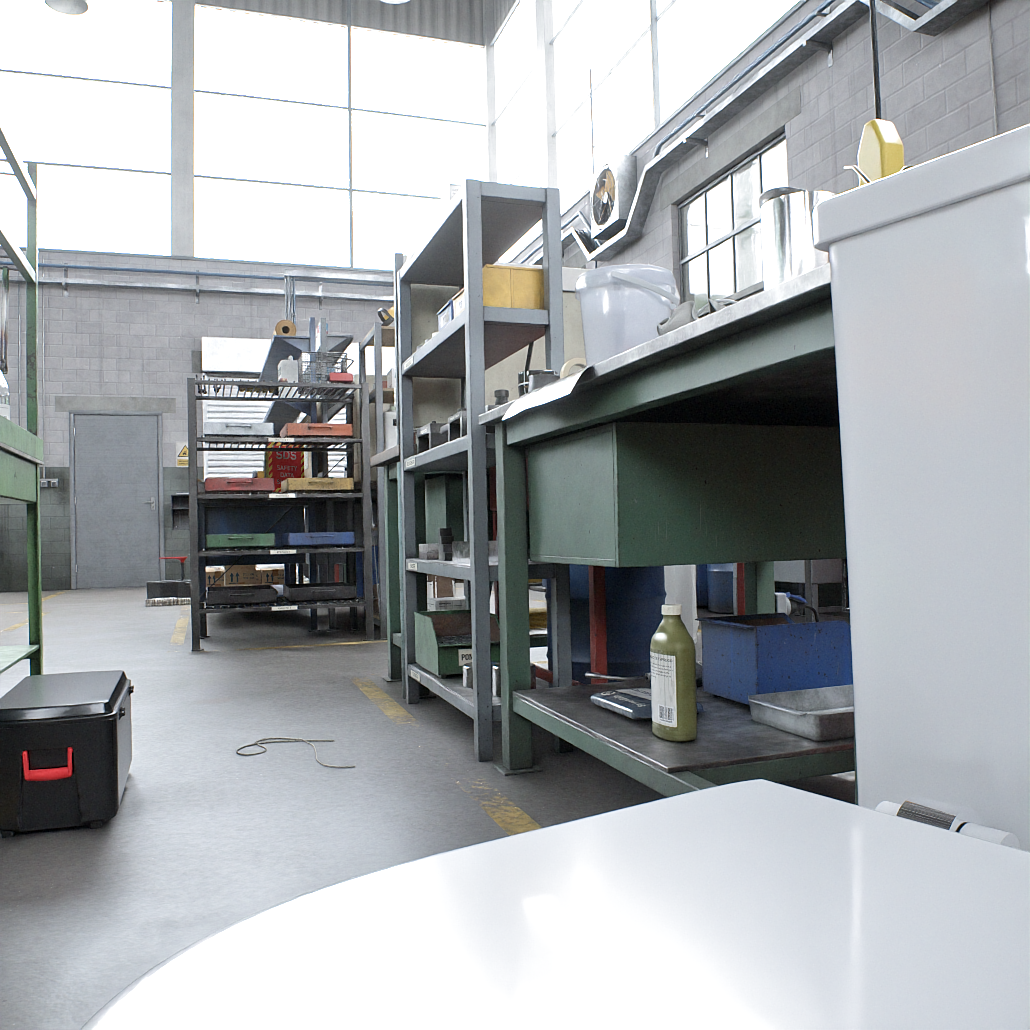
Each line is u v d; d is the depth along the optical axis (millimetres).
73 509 10476
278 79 11486
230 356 10902
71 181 10651
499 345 2634
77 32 10689
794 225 1287
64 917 1370
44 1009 1094
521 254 11072
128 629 5780
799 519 1862
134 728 2760
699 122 6714
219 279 11083
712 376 1301
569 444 1945
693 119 7149
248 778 2171
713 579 5996
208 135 11188
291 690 3401
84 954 1245
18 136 10460
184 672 3898
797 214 1285
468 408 2318
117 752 1833
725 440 1806
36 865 1594
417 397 3191
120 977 1179
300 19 11540
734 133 6602
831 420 2128
